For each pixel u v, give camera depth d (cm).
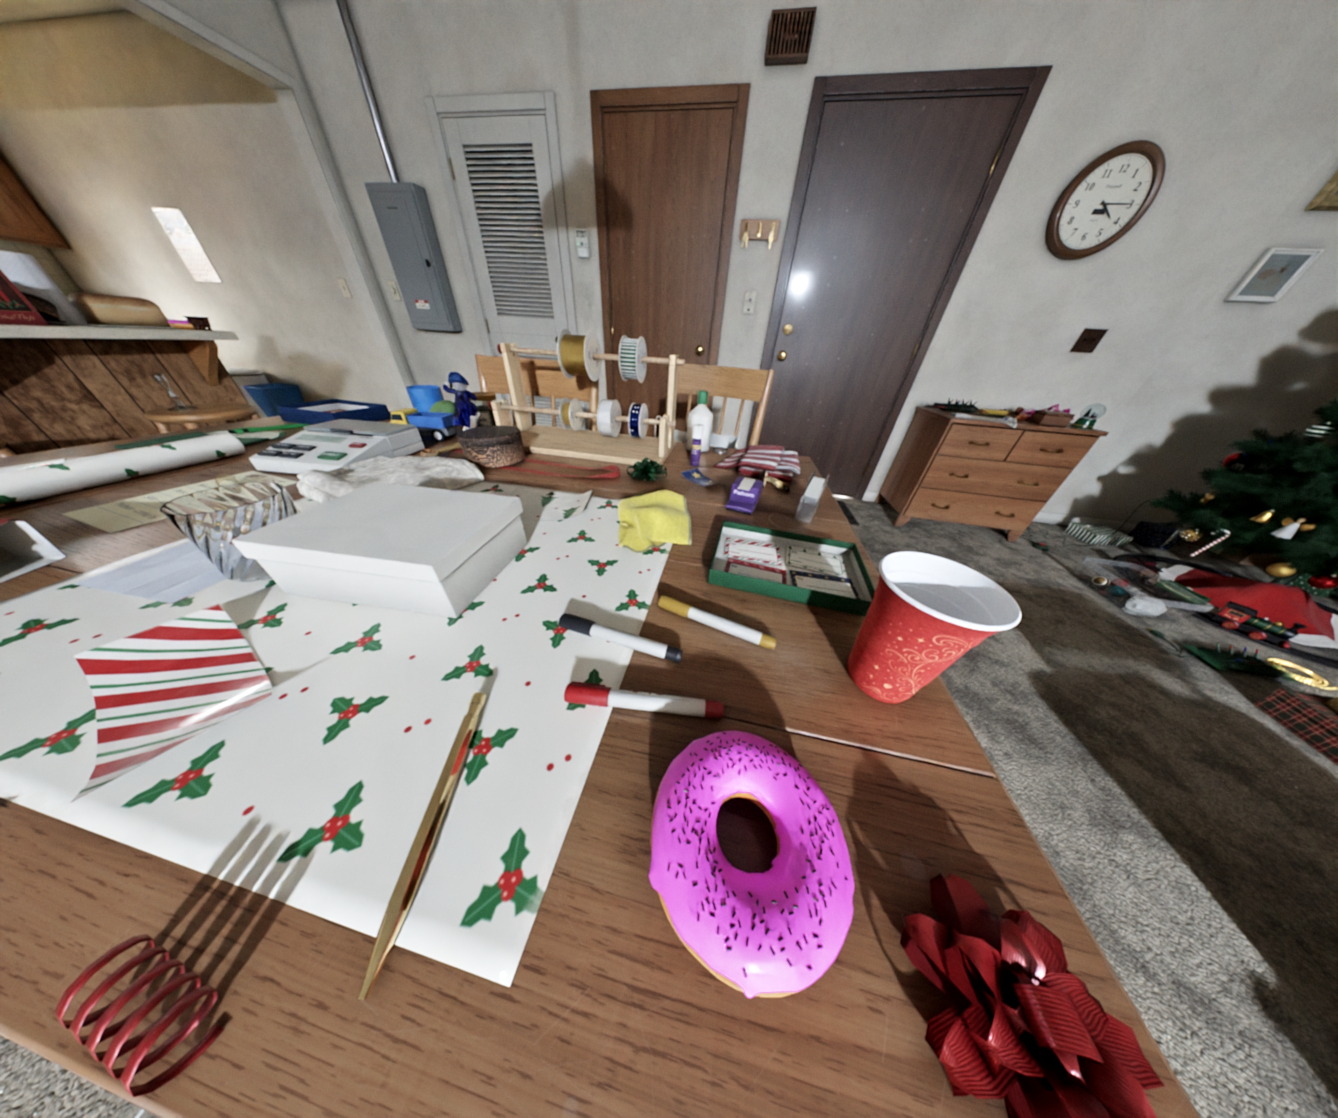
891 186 165.8
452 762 19.7
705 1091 12.0
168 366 158.2
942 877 16.4
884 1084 12.3
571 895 16.0
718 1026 13.2
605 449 75.1
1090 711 110.1
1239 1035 57.5
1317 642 142.7
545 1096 11.8
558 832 18.0
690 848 15.1
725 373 115.6
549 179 190.0
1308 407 180.0
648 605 33.8
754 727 23.6
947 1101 12.1
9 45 205.4
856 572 40.4
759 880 15.0
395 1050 12.4
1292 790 92.4
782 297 197.9
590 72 164.6
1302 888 74.6
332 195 206.8
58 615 28.6
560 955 14.5
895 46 143.4
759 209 179.7
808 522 52.2
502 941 14.7
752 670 27.8
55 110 220.0
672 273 202.8
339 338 269.9
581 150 180.7
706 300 206.9
